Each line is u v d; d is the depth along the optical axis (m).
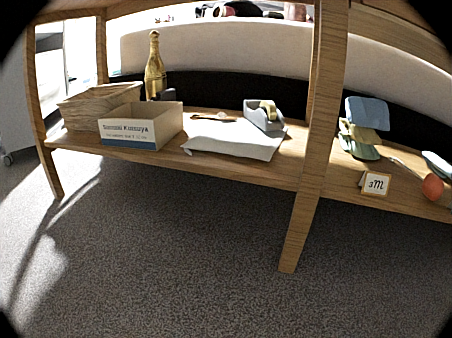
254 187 0.823
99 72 0.788
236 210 0.722
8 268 0.429
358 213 0.710
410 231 0.623
